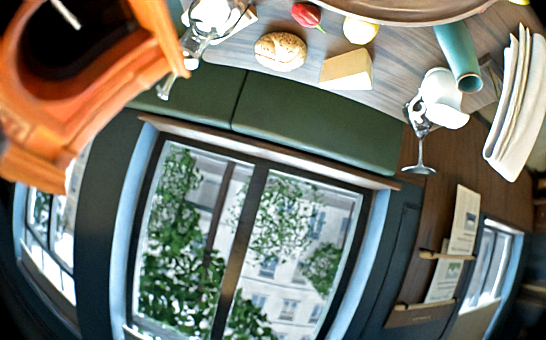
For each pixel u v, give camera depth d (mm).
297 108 673
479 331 699
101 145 715
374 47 269
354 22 199
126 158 716
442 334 645
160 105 664
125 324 693
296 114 673
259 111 671
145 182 851
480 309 743
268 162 907
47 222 731
